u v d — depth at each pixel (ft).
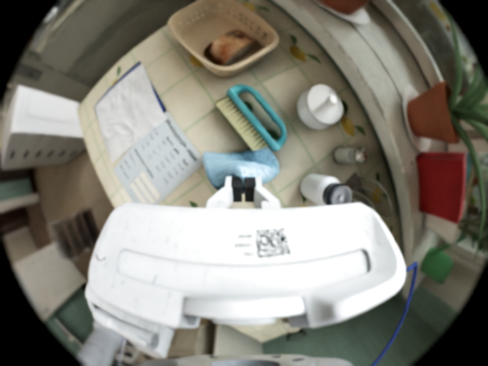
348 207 0.311
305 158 1.050
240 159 0.963
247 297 0.171
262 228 0.272
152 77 0.935
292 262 0.219
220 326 2.161
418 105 0.527
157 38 0.898
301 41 0.973
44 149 1.576
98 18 0.541
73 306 1.972
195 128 0.993
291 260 0.220
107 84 0.901
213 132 1.002
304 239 0.252
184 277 0.195
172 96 0.962
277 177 1.049
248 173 0.503
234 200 0.443
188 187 1.021
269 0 0.950
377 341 1.016
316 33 0.672
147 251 0.214
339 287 0.166
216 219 0.287
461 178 0.321
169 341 1.166
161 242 0.234
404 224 0.836
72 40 0.484
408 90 0.607
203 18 0.850
